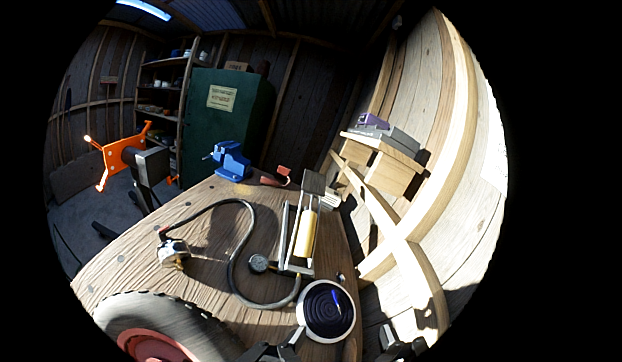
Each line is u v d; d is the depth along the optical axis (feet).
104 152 1.106
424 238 0.598
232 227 1.114
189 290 0.547
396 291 0.581
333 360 0.270
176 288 0.519
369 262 0.880
